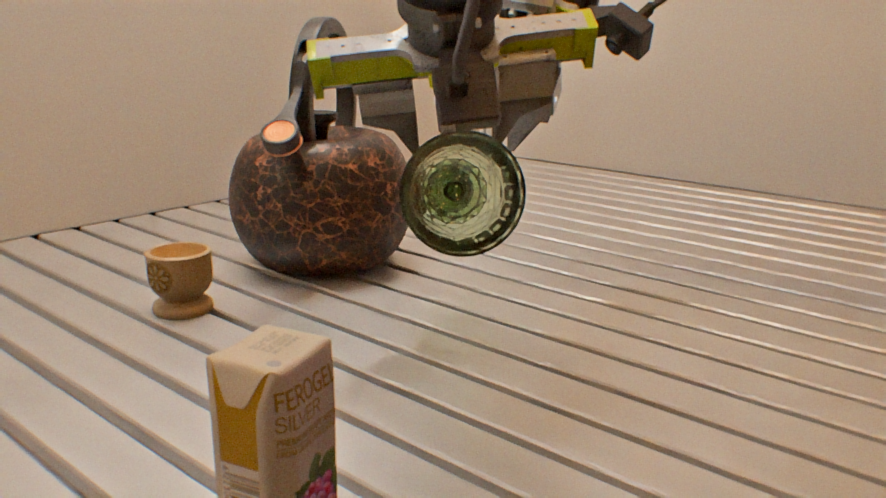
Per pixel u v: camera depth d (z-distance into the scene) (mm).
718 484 389
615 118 1190
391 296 649
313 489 302
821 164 1011
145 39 869
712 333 586
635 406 467
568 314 615
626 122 1179
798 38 996
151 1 866
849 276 714
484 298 647
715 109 1086
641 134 1167
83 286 666
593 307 629
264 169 655
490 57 473
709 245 810
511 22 496
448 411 466
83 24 814
